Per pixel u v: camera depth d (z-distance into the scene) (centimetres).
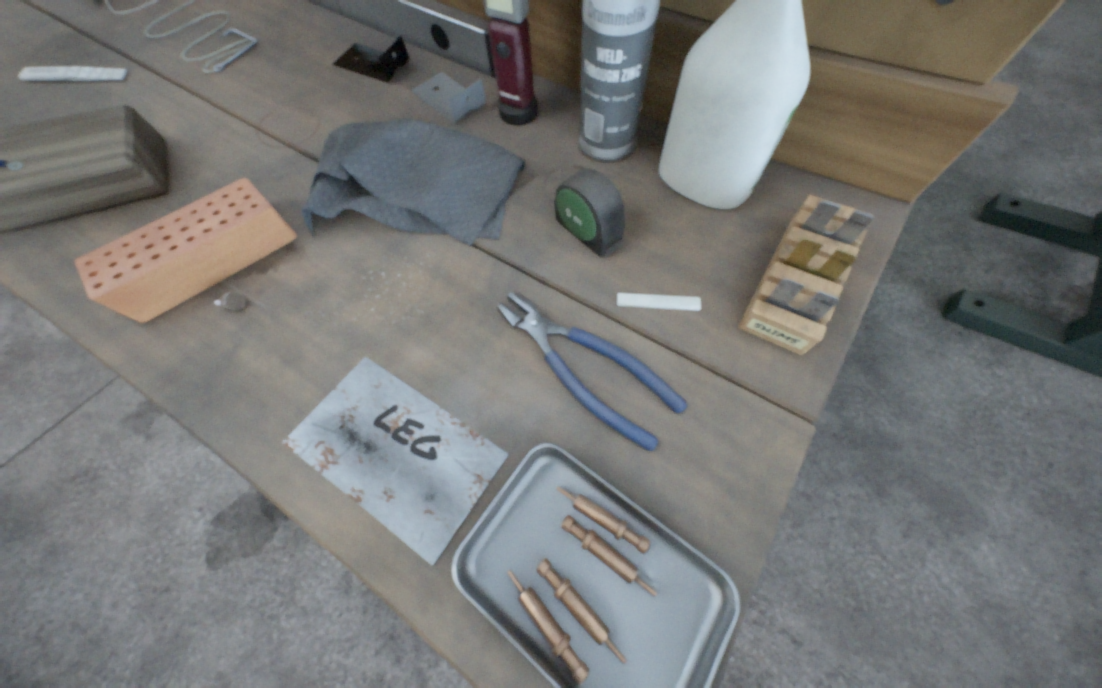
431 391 36.8
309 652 103.1
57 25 64.5
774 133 36.6
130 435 129.8
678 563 29.8
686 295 40.0
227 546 114.5
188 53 61.1
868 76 37.6
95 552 116.0
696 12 41.8
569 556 30.3
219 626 106.7
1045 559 105.0
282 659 102.9
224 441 35.8
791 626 100.5
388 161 46.0
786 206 44.2
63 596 112.0
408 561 31.0
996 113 35.4
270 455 35.1
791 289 33.5
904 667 96.9
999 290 136.9
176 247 40.5
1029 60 182.5
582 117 46.1
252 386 38.0
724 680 96.7
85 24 64.6
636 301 39.4
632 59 39.2
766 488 32.0
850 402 123.0
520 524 31.3
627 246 43.0
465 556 30.2
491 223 45.2
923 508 110.3
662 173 45.9
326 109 55.0
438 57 59.1
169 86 57.9
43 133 47.1
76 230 47.1
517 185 47.7
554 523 31.3
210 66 59.6
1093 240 137.8
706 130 38.5
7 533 119.5
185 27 63.8
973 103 35.6
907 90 37.0
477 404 36.1
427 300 41.2
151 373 39.0
